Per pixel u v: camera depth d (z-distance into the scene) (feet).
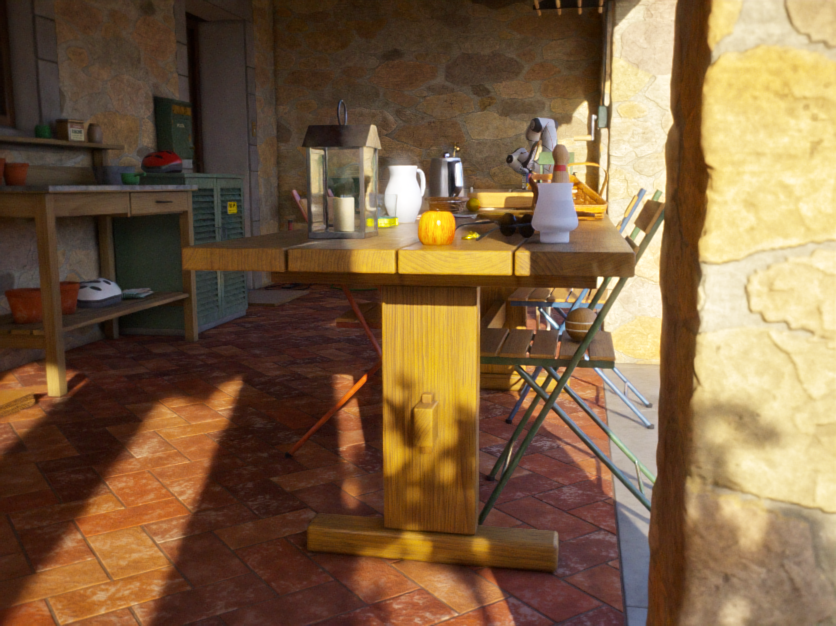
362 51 23.592
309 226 6.064
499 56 22.859
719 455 2.773
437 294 6.106
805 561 2.768
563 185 5.391
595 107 22.580
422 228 5.357
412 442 6.322
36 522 7.213
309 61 23.924
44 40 13.897
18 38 13.773
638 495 6.746
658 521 3.699
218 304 17.118
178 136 17.758
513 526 7.102
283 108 24.276
